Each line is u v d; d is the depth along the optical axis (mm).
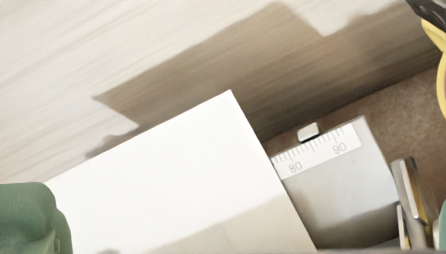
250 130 396
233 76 535
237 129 398
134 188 428
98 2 466
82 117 560
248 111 570
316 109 575
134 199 430
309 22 495
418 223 356
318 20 495
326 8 486
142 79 530
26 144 583
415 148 493
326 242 402
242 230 415
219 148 405
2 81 520
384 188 384
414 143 495
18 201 144
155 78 530
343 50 521
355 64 535
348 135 383
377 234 392
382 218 389
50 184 444
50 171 616
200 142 407
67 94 537
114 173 429
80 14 473
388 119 514
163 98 549
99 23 481
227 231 418
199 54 513
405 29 508
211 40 502
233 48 511
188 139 408
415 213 350
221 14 483
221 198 414
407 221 359
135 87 536
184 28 491
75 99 542
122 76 525
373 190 387
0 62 504
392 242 362
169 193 423
